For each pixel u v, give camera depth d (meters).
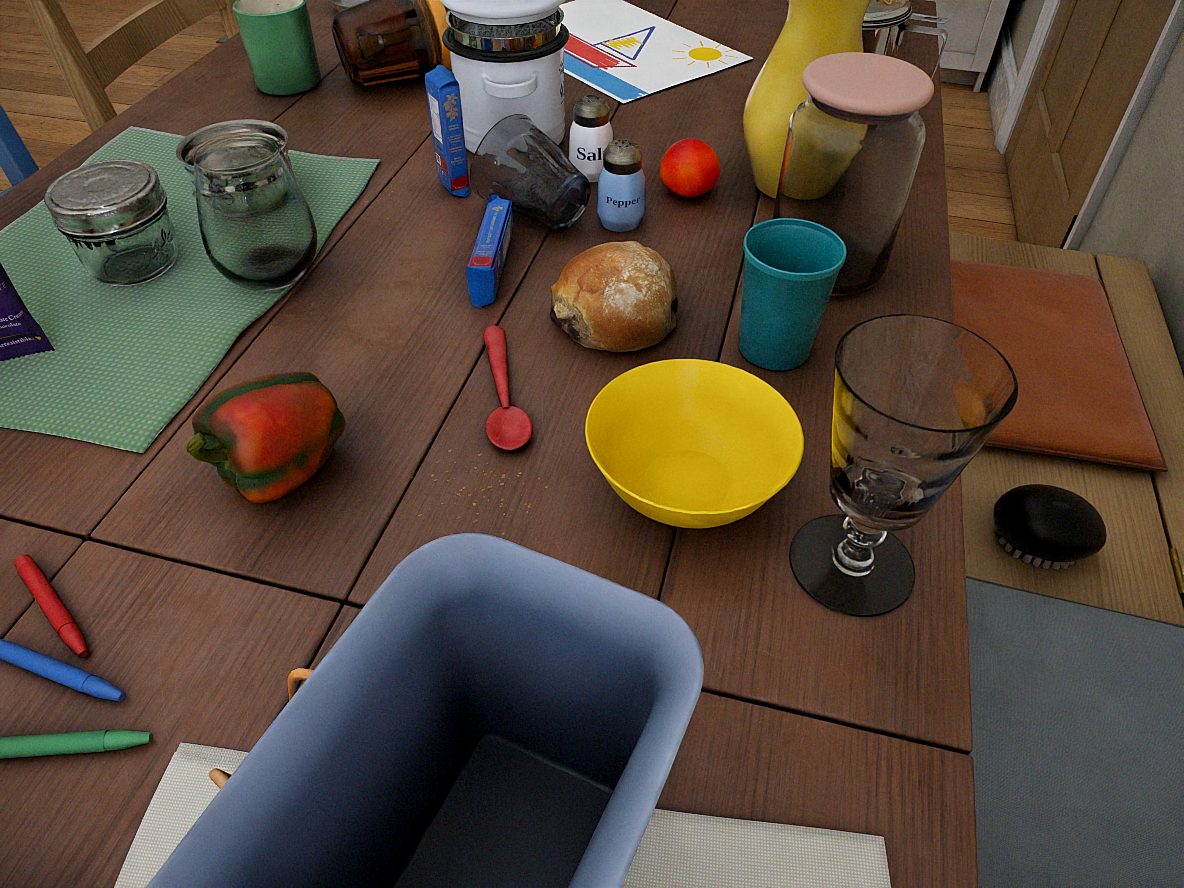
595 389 0.636
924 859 0.405
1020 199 2.181
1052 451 0.987
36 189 0.835
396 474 0.576
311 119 0.942
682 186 0.804
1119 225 1.490
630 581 0.517
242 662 0.476
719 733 0.449
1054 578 0.883
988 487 0.970
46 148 2.456
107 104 1.090
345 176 0.848
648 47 1.085
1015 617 0.811
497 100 0.824
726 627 0.494
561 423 0.611
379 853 0.366
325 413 0.542
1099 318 1.136
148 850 0.403
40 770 0.432
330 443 0.562
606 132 0.817
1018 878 0.652
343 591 0.510
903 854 0.407
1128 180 1.487
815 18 0.704
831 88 0.611
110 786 0.427
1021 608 0.819
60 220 0.665
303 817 0.309
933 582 0.517
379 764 0.346
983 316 1.137
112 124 0.933
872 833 0.414
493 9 0.762
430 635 0.360
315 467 0.548
